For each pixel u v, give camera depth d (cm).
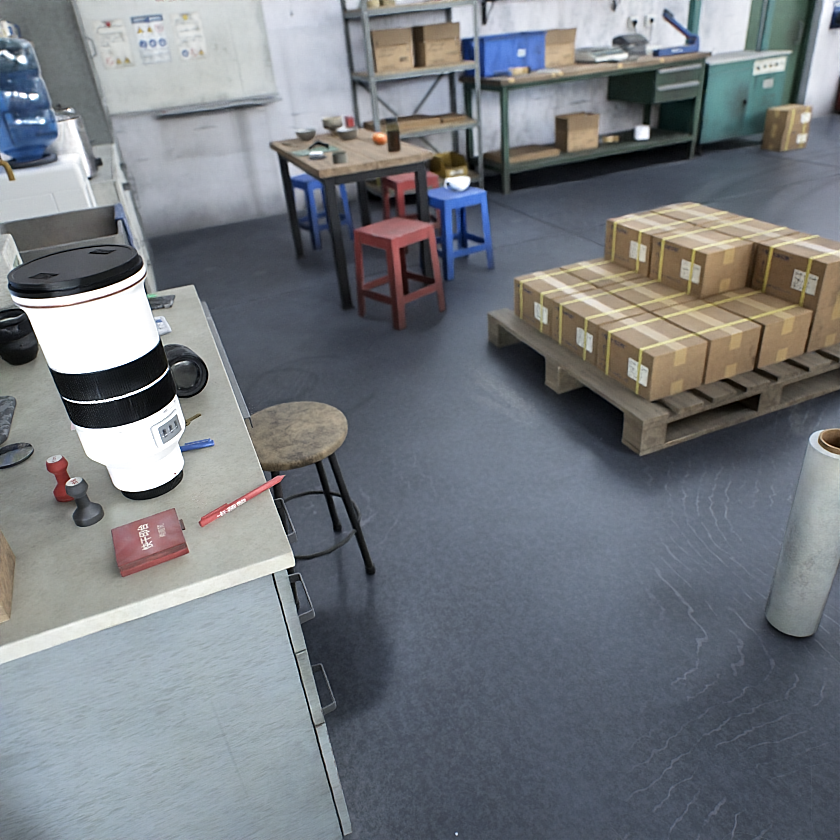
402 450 240.0
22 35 351.2
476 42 510.8
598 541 191.1
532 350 300.0
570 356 260.8
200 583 83.0
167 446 94.8
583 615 168.7
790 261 242.0
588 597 173.6
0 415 123.1
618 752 137.4
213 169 529.0
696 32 583.7
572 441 235.5
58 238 238.2
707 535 189.3
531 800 130.7
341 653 165.2
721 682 149.1
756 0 655.6
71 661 82.8
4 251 144.5
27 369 143.6
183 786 100.4
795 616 153.5
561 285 279.6
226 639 90.6
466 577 183.6
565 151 579.7
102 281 80.4
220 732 98.2
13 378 140.2
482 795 132.3
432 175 424.4
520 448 234.6
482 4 548.1
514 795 131.8
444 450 237.7
